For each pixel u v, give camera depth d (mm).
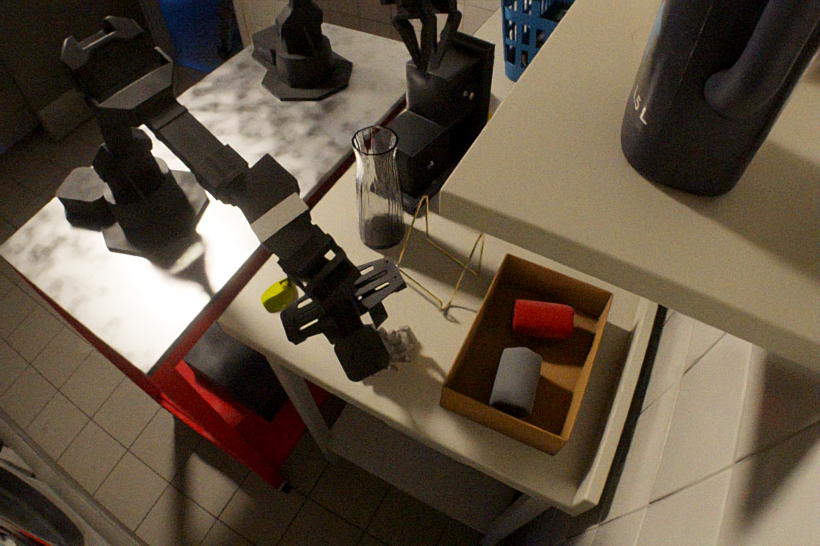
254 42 1140
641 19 403
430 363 709
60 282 772
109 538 1215
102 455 1471
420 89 819
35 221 858
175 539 1328
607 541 489
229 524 1362
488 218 271
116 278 777
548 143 297
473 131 940
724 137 232
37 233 840
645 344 655
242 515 1379
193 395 806
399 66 1134
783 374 290
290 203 470
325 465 1475
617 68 351
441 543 1338
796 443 242
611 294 695
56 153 2395
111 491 1403
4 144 2413
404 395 680
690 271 239
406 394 681
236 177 470
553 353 712
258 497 1413
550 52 363
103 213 841
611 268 251
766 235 254
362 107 1038
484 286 787
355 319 525
